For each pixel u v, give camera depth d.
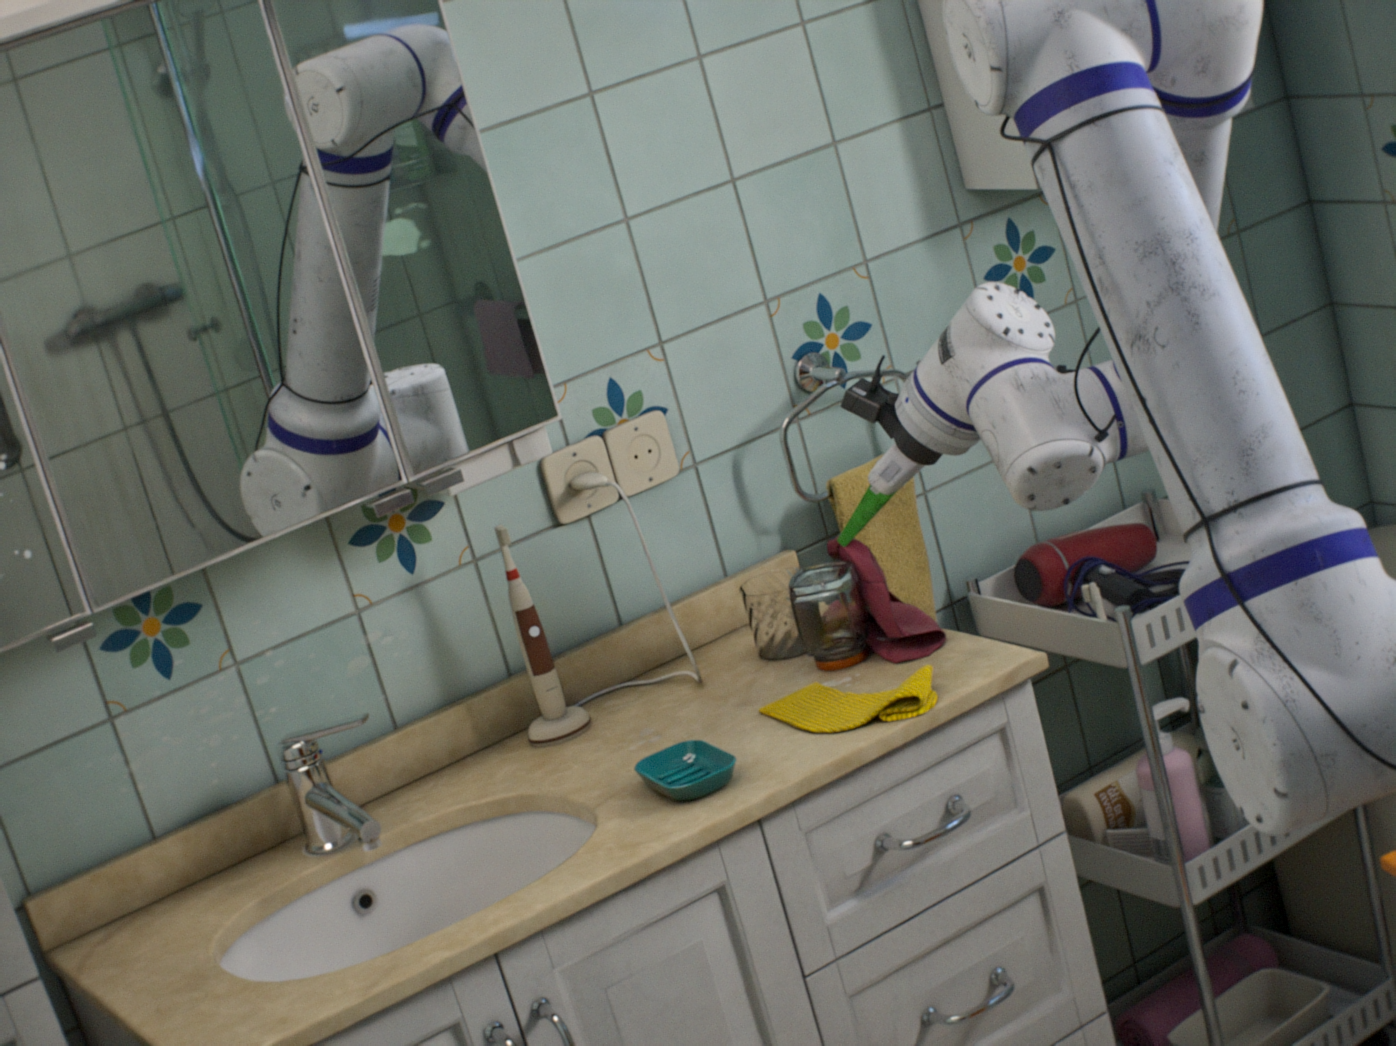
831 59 3.013
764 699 2.760
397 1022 2.342
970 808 2.637
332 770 2.744
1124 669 3.356
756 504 3.021
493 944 2.363
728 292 2.970
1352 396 3.529
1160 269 1.988
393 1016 2.340
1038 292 3.214
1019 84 2.051
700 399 2.965
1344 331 3.494
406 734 2.787
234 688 2.694
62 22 2.322
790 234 3.008
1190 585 1.966
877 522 3.029
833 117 3.023
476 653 2.844
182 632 2.656
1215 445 1.958
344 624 2.755
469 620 2.836
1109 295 2.012
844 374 2.990
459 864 2.706
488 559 2.840
